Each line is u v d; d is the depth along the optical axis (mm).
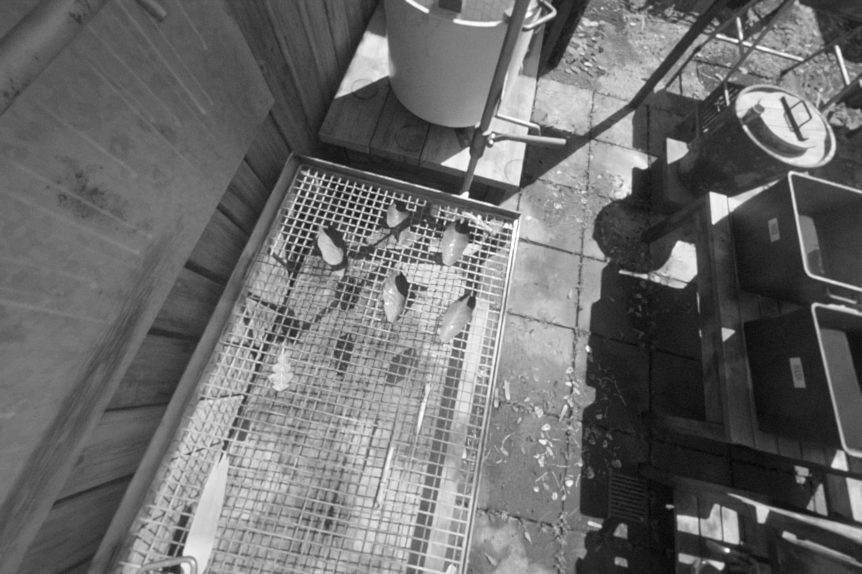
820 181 1131
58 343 352
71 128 316
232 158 548
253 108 569
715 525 1171
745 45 2221
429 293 772
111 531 435
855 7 1635
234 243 622
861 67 2496
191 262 527
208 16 435
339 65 885
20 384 326
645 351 1534
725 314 1169
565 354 1486
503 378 1420
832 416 859
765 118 1306
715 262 1243
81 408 395
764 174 1368
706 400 1149
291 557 599
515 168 812
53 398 360
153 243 438
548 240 1678
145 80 374
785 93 1425
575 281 1617
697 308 1641
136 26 351
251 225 663
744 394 1076
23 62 205
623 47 2275
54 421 367
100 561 430
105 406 427
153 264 446
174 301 509
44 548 402
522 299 1553
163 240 452
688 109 2129
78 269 353
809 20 2641
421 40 581
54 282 334
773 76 2334
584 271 1641
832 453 1043
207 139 485
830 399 866
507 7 711
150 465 477
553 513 1268
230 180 556
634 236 1745
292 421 687
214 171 515
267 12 561
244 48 513
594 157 1901
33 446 352
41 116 291
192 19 413
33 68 211
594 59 2185
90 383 396
